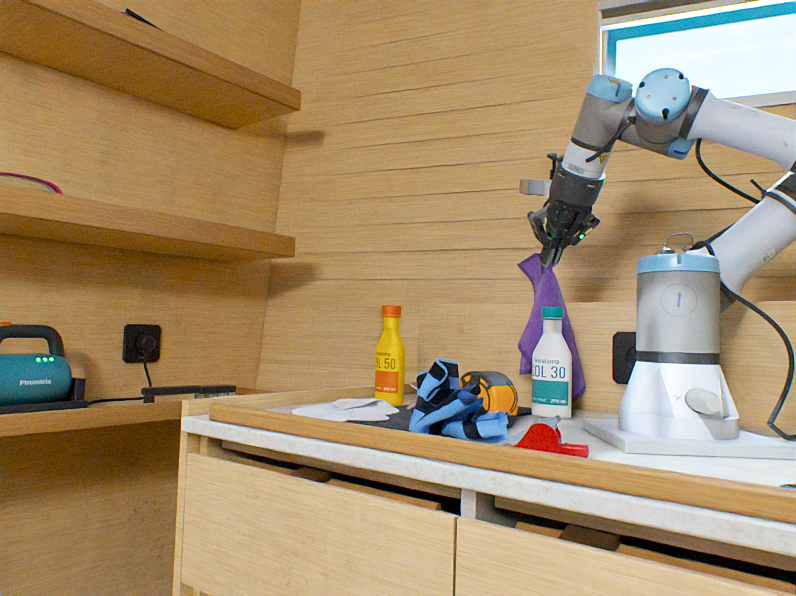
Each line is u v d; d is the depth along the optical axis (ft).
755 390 2.920
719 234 2.894
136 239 3.940
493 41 4.981
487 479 1.801
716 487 1.455
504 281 4.673
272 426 2.394
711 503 1.459
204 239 4.035
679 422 2.227
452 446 1.899
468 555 1.867
